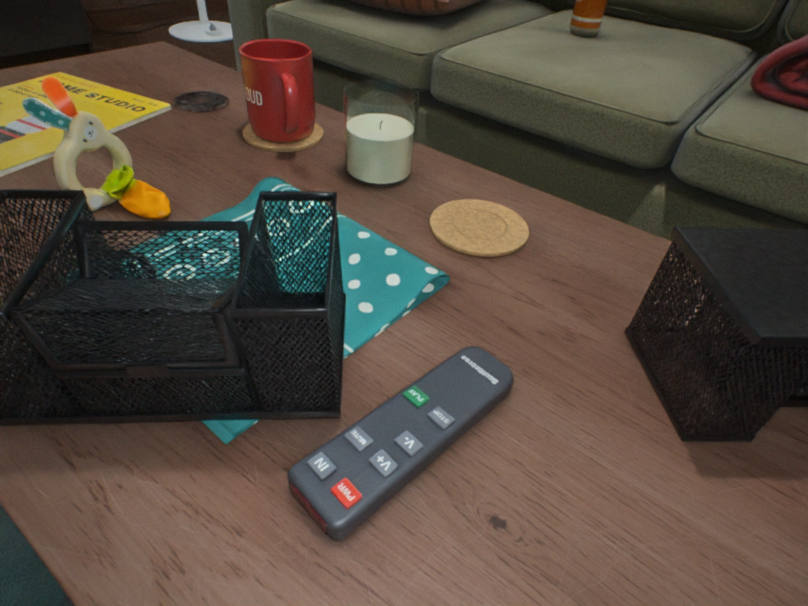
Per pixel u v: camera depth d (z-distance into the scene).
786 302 0.299
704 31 1.256
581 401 0.364
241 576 0.264
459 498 0.303
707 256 0.328
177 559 0.268
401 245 0.494
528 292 0.452
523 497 0.306
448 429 0.317
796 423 0.362
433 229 0.509
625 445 0.338
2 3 1.765
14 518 0.280
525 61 1.030
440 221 0.521
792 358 0.292
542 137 1.083
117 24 2.459
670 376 0.358
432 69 1.094
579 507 0.304
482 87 1.028
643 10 1.310
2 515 0.717
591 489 0.313
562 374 0.382
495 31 1.279
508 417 0.349
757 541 0.296
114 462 0.306
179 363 0.284
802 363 0.296
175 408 0.318
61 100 0.448
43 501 0.287
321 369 0.295
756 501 0.315
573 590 0.269
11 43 1.828
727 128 0.835
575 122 0.947
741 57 1.178
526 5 1.454
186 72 0.807
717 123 0.853
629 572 0.278
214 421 0.331
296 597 0.258
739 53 1.171
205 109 0.698
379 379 0.366
